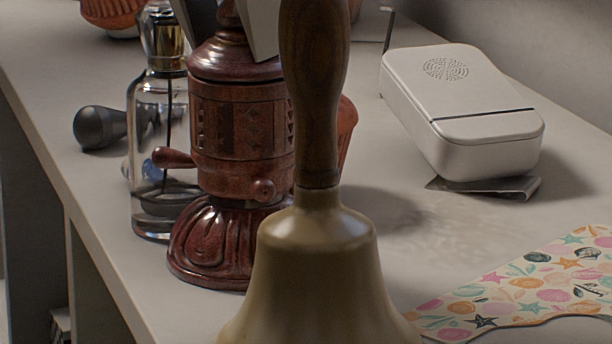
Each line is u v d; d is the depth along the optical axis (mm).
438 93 808
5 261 1136
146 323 638
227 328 605
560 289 667
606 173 816
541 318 638
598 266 691
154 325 635
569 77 965
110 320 841
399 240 725
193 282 674
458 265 696
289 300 577
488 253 709
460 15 1116
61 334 1105
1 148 1105
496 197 779
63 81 990
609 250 709
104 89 972
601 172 818
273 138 663
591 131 886
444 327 630
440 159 782
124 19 1062
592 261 697
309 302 575
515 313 643
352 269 577
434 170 821
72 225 818
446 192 788
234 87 651
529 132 783
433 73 826
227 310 649
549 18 983
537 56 1005
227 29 666
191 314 645
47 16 1162
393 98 827
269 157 664
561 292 664
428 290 669
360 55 1051
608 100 921
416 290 669
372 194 786
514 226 742
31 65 1027
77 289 830
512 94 814
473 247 716
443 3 1143
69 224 819
